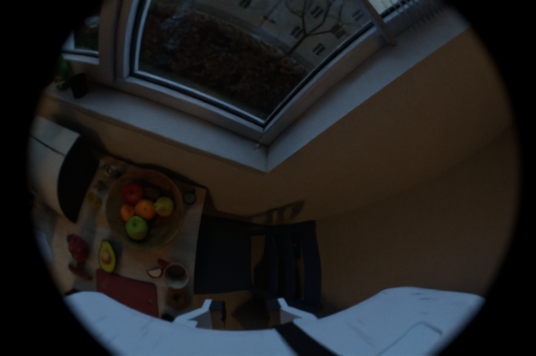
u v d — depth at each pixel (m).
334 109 0.288
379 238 0.697
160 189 0.404
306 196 0.657
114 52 0.124
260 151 0.492
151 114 0.292
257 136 0.478
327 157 0.387
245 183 0.534
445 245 0.329
